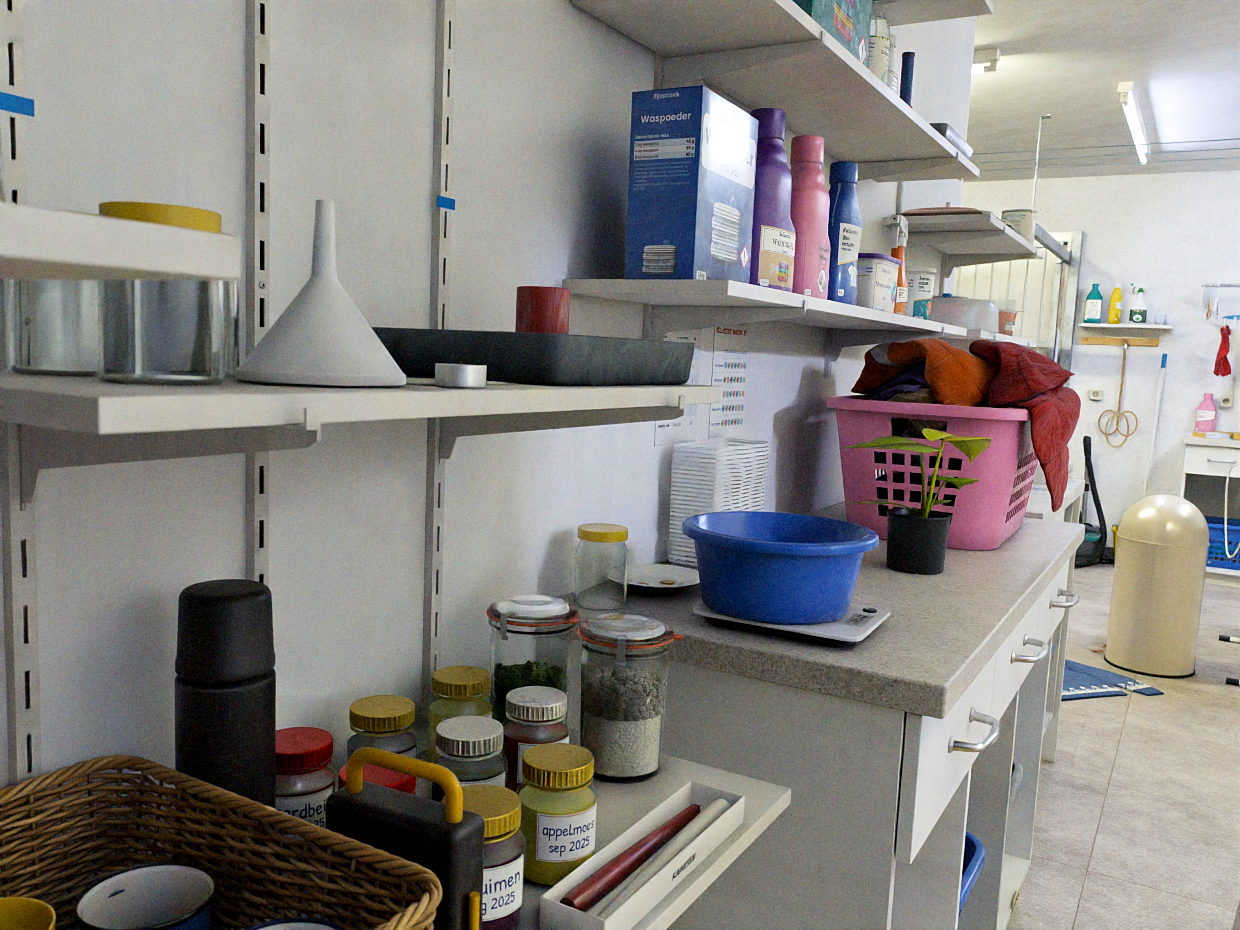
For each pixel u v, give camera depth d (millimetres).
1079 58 4133
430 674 1146
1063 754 3256
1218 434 6036
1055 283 6716
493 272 1193
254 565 915
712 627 1258
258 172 878
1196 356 6386
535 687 1061
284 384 674
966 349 3070
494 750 927
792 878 1185
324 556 1004
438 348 908
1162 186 6408
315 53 934
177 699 780
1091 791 2978
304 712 1001
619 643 1050
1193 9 3526
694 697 1233
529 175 1236
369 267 1019
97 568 797
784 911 1194
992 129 5427
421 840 689
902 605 1417
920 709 1082
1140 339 6525
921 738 1098
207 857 744
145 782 853
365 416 622
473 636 1228
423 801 723
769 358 1962
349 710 1056
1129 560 4184
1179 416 6461
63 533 770
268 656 797
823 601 1208
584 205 1348
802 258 1619
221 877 734
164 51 803
